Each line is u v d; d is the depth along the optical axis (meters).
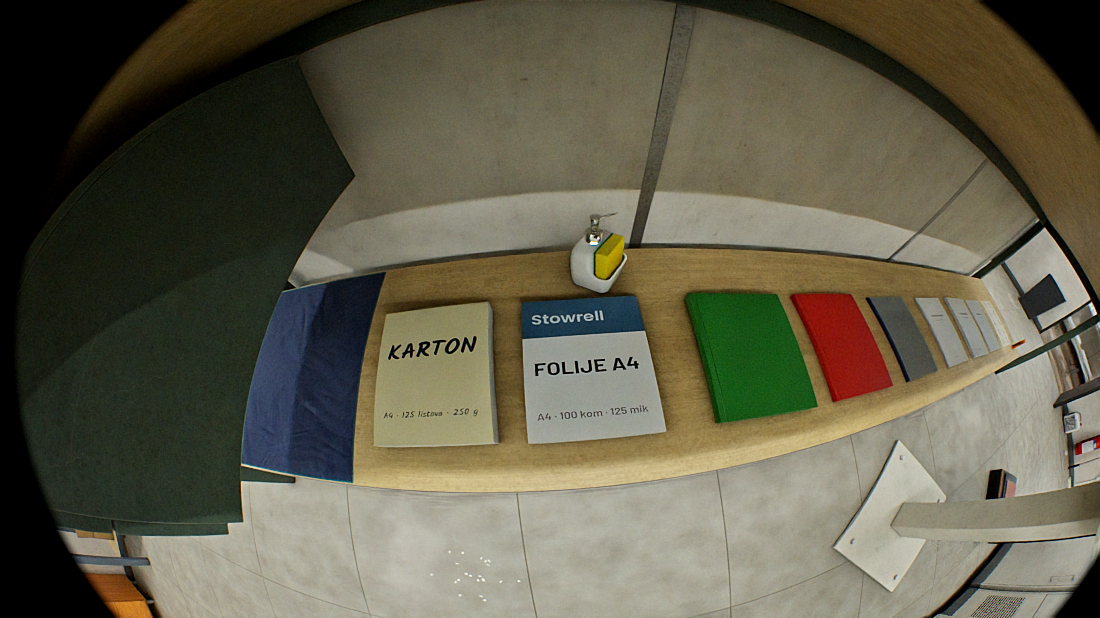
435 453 0.472
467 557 0.534
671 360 0.565
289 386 0.508
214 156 0.110
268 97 0.133
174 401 0.108
